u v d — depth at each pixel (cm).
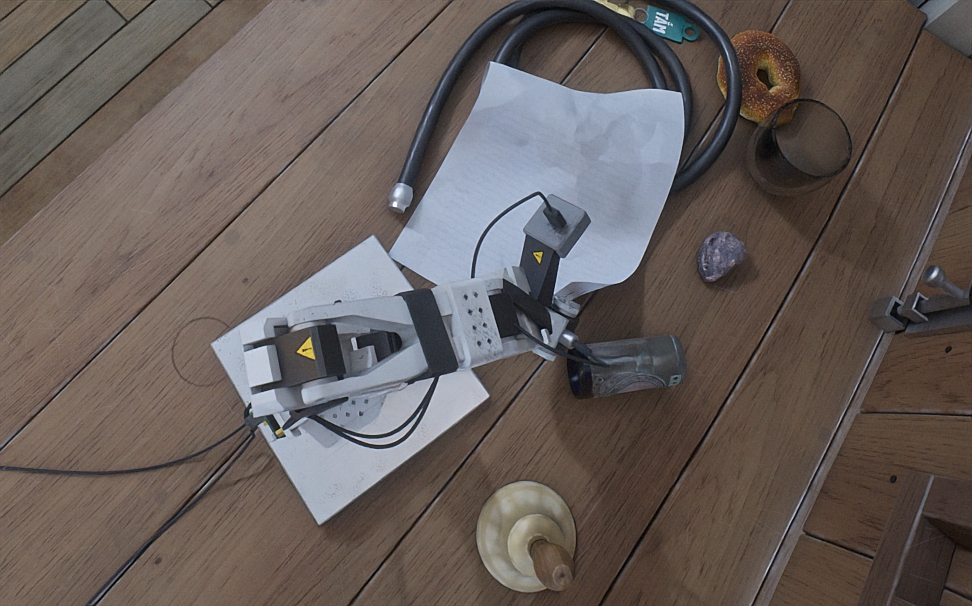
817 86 73.6
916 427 48.0
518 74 66.8
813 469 54.5
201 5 190.1
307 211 67.6
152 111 73.1
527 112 65.1
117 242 65.9
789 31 77.3
